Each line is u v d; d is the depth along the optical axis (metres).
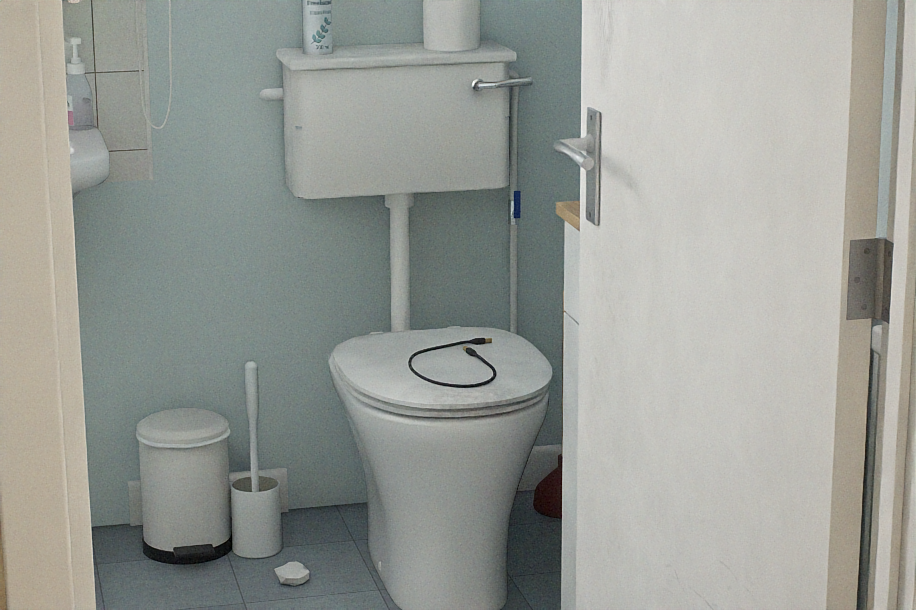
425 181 3.824
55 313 1.642
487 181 3.853
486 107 3.815
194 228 3.913
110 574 3.782
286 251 3.969
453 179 3.836
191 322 3.960
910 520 1.917
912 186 1.846
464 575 3.551
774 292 2.090
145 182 3.868
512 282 4.068
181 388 3.989
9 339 1.637
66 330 1.661
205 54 3.832
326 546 3.913
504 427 3.423
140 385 3.968
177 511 3.803
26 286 1.629
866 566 2.746
